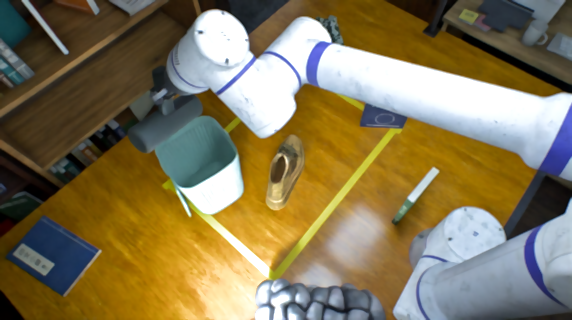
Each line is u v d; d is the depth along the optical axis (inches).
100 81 64.13
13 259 48.74
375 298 41.20
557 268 16.34
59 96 62.73
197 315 45.63
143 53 67.02
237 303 46.20
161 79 33.34
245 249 49.29
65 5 54.51
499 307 24.18
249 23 115.45
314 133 57.58
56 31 52.81
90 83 63.95
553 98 20.27
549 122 19.48
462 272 27.93
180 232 50.51
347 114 59.15
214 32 24.13
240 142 57.00
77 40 51.96
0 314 67.58
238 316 45.51
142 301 46.48
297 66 27.65
